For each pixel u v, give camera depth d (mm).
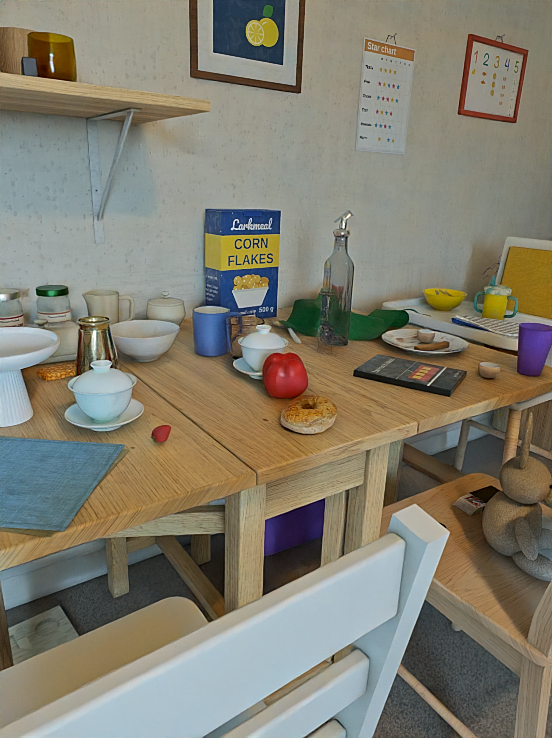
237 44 1368
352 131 1654
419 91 1760
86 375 786
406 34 1666
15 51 1021
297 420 808
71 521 592
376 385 1031
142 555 1641
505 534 968
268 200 1556
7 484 654
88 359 920
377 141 1714
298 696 421
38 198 1218
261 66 1421
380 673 451
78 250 1298
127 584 1505
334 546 1016
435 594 983
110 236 1332
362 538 965
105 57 1214
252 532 804
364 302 1890
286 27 1430
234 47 1366
